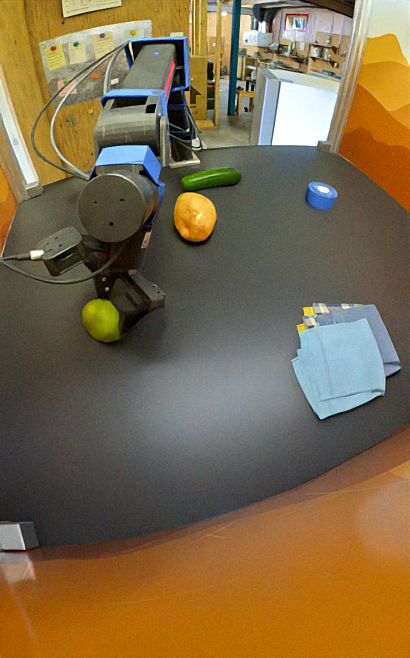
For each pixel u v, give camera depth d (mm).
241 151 736
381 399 346
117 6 583
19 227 546
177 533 231
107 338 355
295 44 3618
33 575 116
